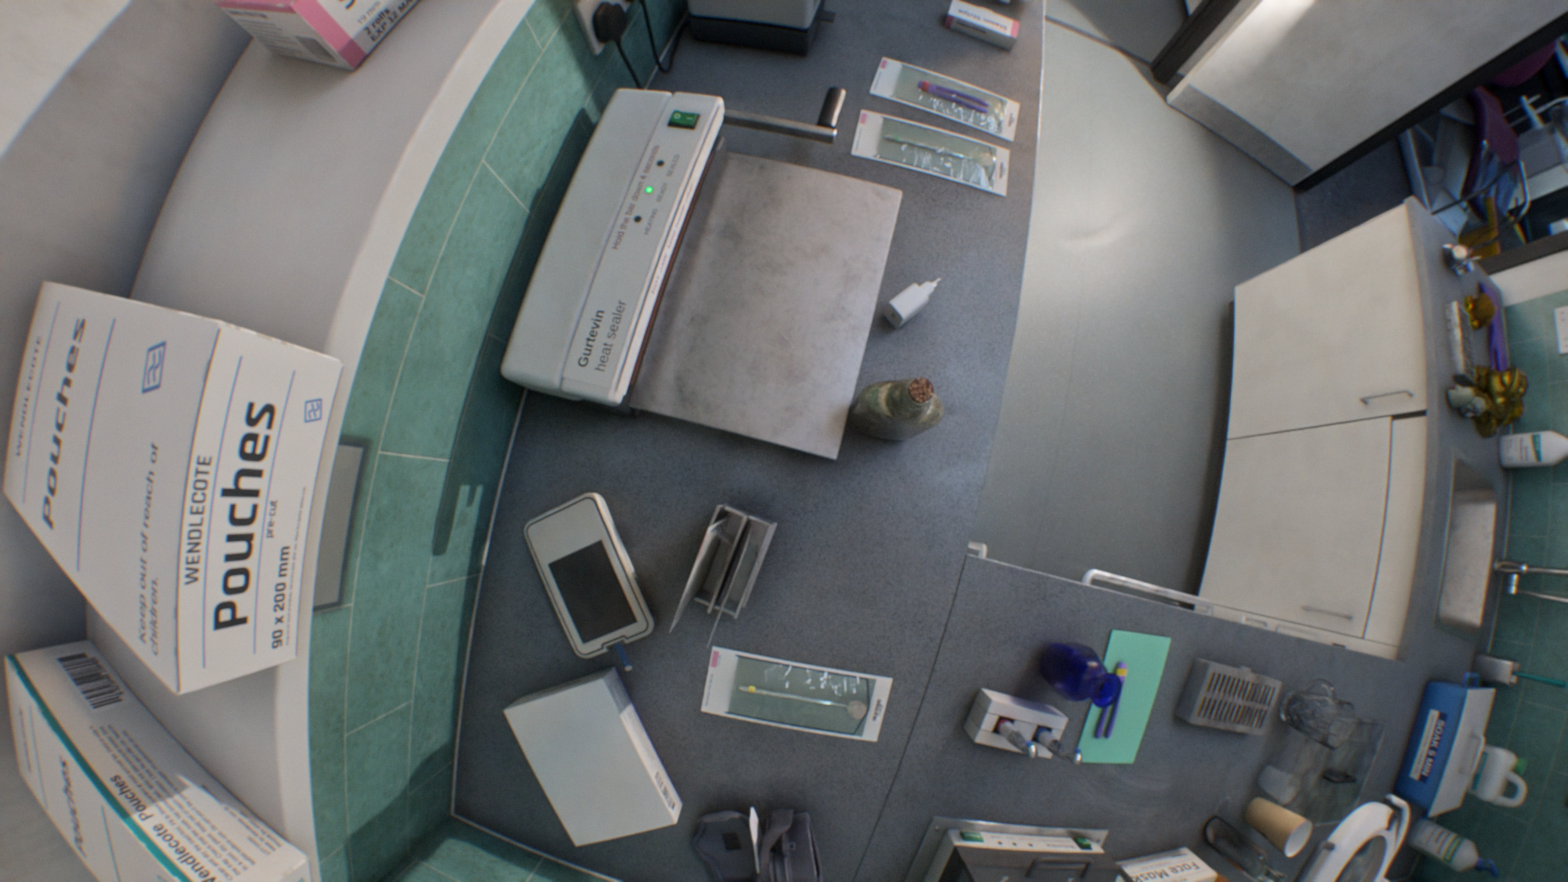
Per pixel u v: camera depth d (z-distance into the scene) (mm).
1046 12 1596
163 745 120
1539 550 485
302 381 115
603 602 601
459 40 135
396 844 473
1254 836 592
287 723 133
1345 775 579
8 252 70
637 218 509
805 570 624
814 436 578
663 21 603
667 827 615
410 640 492
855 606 622
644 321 525
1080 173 1567
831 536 625
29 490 83
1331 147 1210
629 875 613
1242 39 1060
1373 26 669
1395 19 596
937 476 625
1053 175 1568
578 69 478
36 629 103
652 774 575
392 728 468
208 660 90
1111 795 605
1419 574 612
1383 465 772
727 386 581
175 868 80
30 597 101
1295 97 1131
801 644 621
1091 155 1569
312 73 137
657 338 584
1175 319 1543
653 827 566
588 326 508
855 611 621
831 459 628
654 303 585
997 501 1536
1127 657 608
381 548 423
